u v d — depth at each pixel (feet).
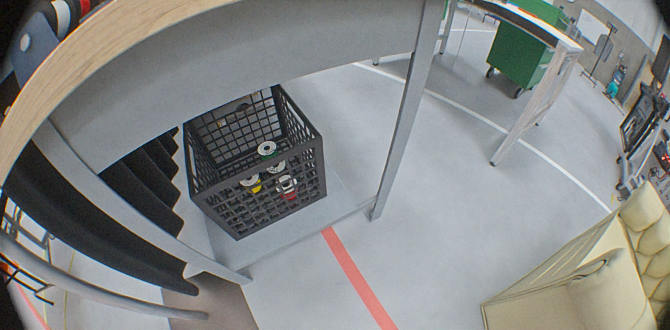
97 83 0.379
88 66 0.247
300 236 2.113
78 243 0.664
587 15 8.339
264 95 3.538
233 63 0.674
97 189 0.577
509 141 2.996
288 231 2.140
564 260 1.583
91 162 0.509
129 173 1.668
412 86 1.268
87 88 0.356
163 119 0.649
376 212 2.706
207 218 2.179
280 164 2.384
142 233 0.913
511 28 3.929
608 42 6.054
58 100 0.212
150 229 0.935
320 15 0.700
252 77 0.758
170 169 3.040
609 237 1.117
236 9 0.535
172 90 0.601
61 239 0.515
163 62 0.513
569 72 2.878
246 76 0.741
